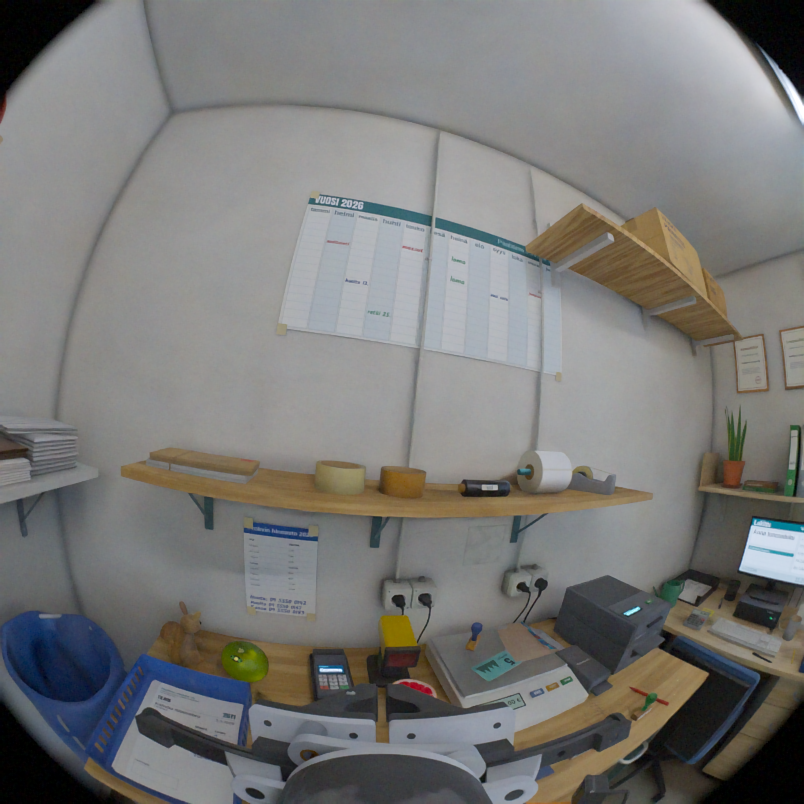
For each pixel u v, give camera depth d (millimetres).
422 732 61
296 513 712
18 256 259
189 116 647
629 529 994
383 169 814
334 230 766
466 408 832
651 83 364
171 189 647
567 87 544
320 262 754
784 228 472
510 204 921
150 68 338
